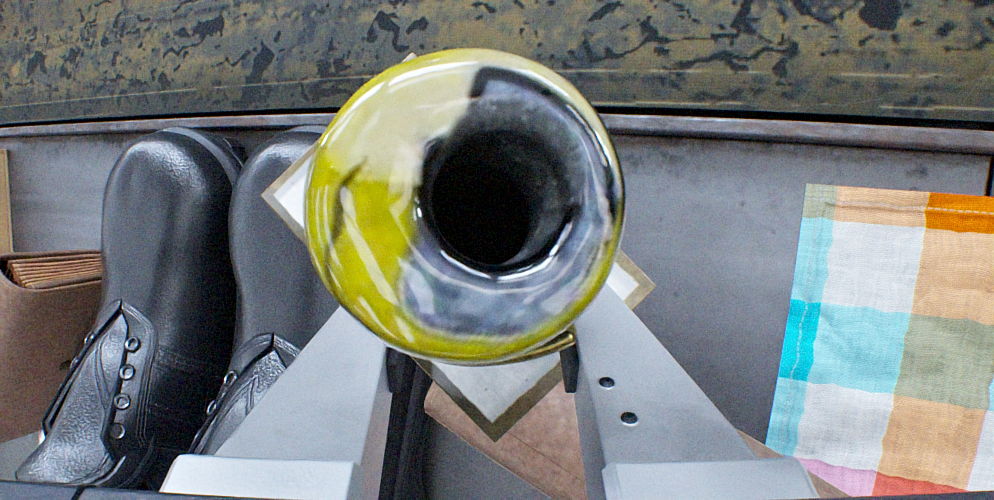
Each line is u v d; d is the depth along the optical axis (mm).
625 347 111
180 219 359
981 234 232
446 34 339
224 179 375
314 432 97
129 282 374
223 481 85
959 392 242
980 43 224
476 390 153
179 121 431
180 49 440
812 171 262
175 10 439
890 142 237
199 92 435
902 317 250
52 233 548
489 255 140
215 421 307
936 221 240
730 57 273
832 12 250
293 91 394
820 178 261
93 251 483
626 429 93
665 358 108
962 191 234
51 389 507
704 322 293
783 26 260
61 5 508
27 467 326
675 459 87
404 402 332
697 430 92
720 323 290
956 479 245
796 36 258
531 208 55
